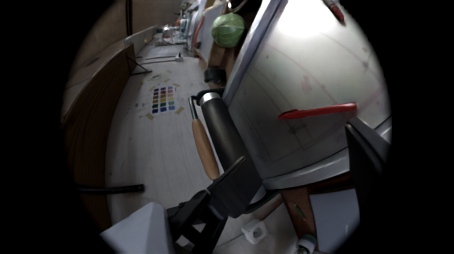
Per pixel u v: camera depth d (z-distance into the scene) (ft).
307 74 0.342
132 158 0.756
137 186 0.620
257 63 0.617
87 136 0.346
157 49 2.397
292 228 0.746
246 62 0.681
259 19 0.380
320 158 0.338
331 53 0.196
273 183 0.559
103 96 0.609
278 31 0.378
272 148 0.647
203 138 0.669
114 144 0.712
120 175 0.591
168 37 3.343
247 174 0.216
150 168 0.797
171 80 1.643
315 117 0.356
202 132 0.695
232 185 0.183
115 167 0.600
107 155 0.602
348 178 0.325
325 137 0.315
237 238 0.601
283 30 0.349
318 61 0.267
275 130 0.607
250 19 0.599
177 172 0.893
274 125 0.609
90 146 0.370
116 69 0.808
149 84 1.415
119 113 0.925
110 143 0.686
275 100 0.568
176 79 1.701
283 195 0.981
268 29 0.428
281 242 0.604
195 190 0.851
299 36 0.291
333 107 0.243
